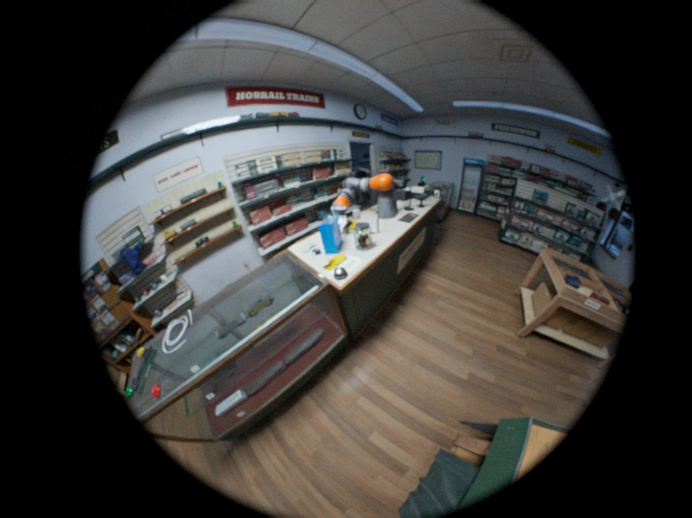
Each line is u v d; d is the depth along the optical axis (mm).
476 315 1257
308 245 1080
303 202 2490
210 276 1547
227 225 1600
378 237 1102
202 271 1433
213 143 1052
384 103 2616
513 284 1441
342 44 712
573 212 921
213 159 1145
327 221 979
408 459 368
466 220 3415
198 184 1106
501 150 2394
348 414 713
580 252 932
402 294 1705
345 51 841
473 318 1238
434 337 1183
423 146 3942
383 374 976
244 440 393
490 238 2537
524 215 1869
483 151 2781
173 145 657
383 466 349
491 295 1412
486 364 808
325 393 860
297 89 1459
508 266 1753
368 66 1155
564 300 460
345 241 1098
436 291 1660
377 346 1206
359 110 2495
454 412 582
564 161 1140
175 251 1058
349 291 866
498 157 2504
